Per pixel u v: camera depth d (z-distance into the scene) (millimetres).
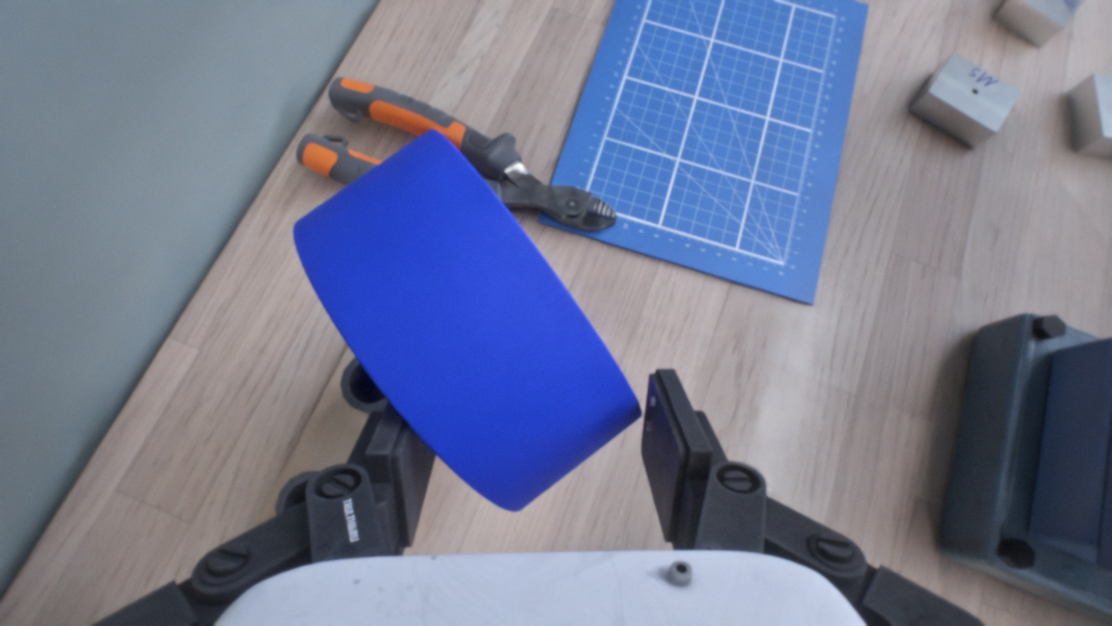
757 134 360
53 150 224
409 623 75
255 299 316
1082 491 243
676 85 368
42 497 282
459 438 128
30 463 268
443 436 126
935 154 367
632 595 81
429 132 153
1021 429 277
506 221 127
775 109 366
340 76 360
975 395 309
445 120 329
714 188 348
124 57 237
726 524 105
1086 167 370
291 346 310
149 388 300
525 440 135
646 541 291
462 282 124
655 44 376
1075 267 349
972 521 277
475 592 80
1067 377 273
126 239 272
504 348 126
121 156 253
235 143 316
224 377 303
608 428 152
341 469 116
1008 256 348
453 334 124
